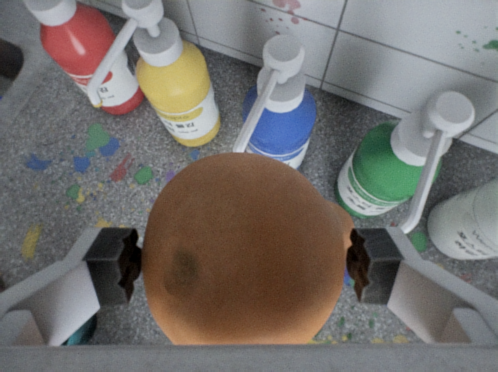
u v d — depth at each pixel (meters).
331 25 0.363
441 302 0.081
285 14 0.377
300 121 0.310
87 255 0.089
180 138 0.437
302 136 0.320
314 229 0.087
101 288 0.093
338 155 0.449
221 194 0.086
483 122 0.400
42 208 0.444
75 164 0.461
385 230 0.101
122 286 0.093
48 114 0.486
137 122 0.476
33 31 0.527
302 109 0.306
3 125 0.479
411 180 0.289
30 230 0.436
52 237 0.433
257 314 0.083
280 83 0.277
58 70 0.507
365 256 0.093
